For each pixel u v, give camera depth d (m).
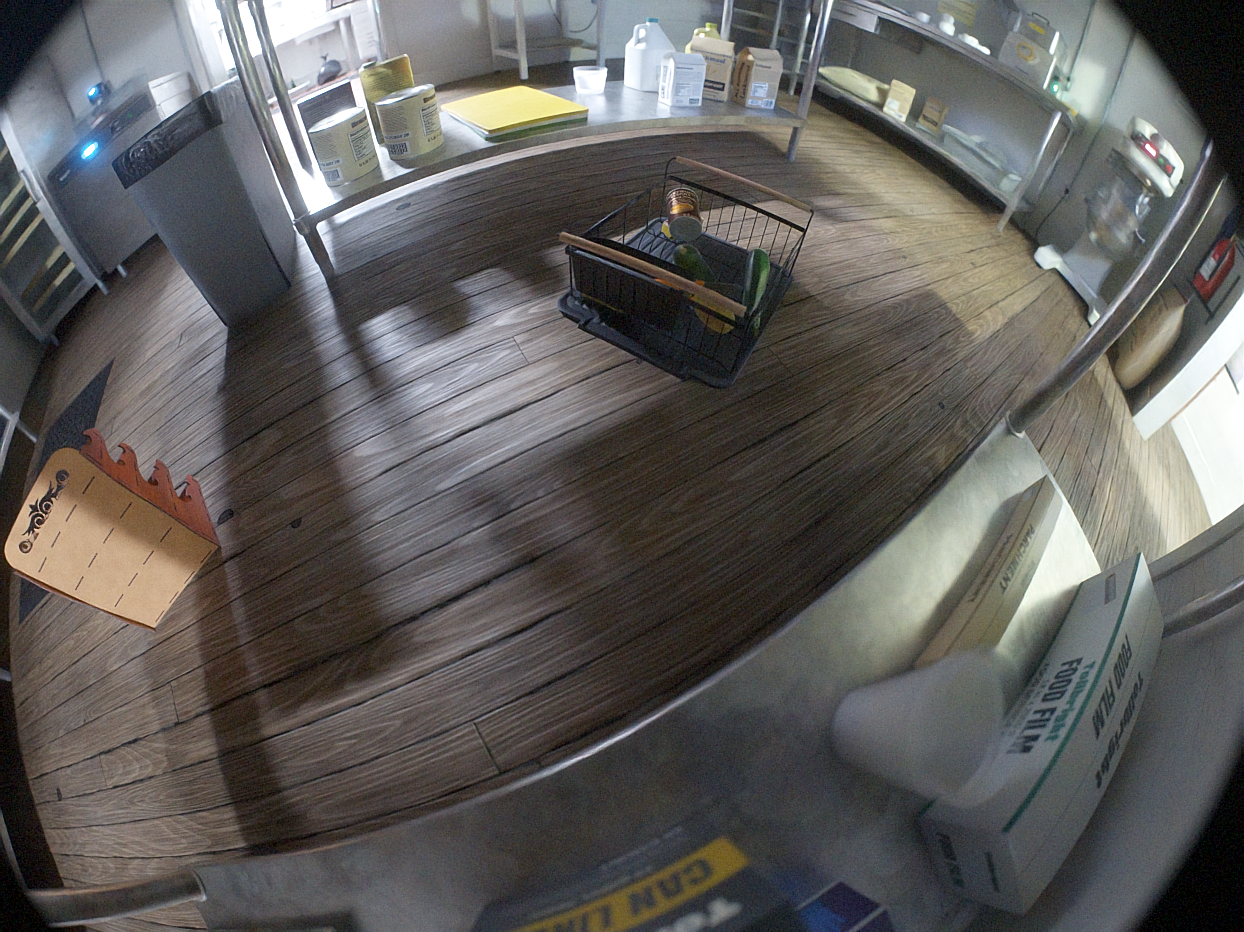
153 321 0.959
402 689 0.528
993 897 0.144
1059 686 0.253
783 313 0.860
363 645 0.553
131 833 0.295
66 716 0.364
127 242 1.087
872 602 0.390
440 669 0.545
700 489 0.670
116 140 0.642
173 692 0.473
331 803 0.438
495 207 1.053
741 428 0.721
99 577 0.374
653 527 0.642
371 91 0.790
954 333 0.886
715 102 1.123
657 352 0.784
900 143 1.814
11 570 0.486
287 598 0.576
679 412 0.734
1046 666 0.308
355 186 0.810
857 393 0.766
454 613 0.581
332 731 0.490
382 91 0.808
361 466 0.684
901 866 0.250
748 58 0.969
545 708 0.526
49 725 0.326
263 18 0.446
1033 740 0.225
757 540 0.632
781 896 0.133
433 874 0.270
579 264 0.743
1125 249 0.689
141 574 0.461
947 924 0.191
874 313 0.886
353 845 0.275
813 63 0.915
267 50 0.544
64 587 0.304
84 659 0.450
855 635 0.375
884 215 1.169
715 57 0.973
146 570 0.469
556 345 0.800
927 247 1.099
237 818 0.392
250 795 0.418
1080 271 1.150
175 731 0.439
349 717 0.503
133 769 0.374
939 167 1.713
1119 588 0.259
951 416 0.753
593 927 0.176
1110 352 1.029
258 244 0.758
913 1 1.037
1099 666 0.208
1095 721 0.175
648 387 0.757
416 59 1.754
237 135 0.568
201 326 0.901
